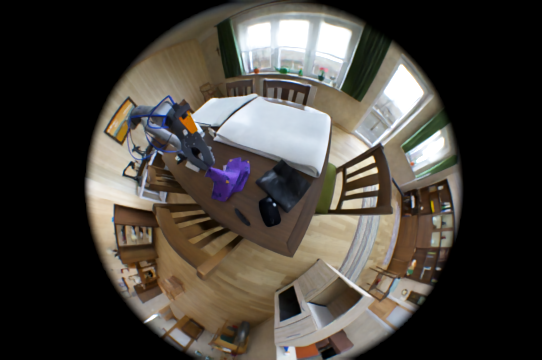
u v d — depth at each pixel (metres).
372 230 0.908
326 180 0.657
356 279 0.634
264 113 0.435
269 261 0.892
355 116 1.004
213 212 0.319
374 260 0.693
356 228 0.955
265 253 0.923
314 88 0.920
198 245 0.221
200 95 1.117
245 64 0.680
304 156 0.322
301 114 0.434
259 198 0.336
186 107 0.072
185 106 0.068
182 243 0.168
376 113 0.607
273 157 0.368
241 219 0.295
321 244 0.937
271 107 0.456
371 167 0.331
